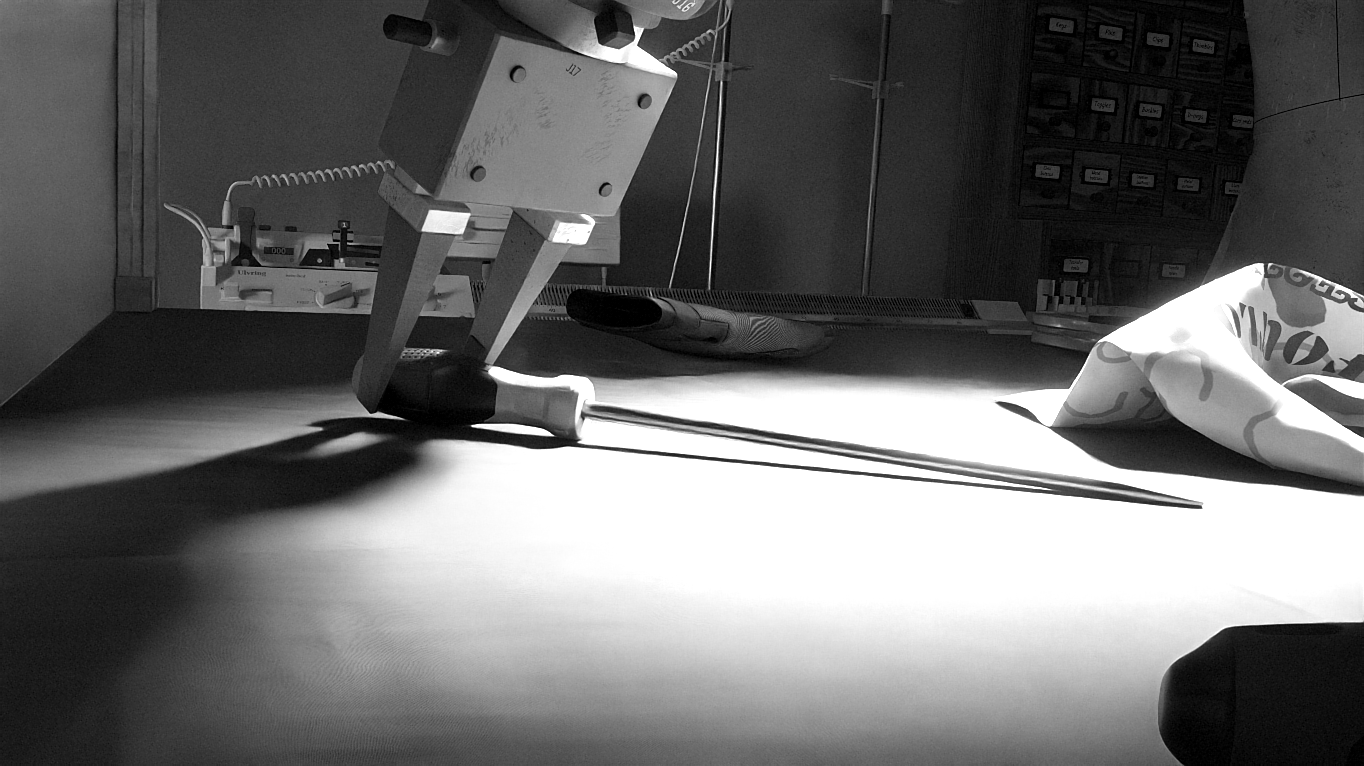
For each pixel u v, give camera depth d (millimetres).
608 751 208
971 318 1747
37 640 244
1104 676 260
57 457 414
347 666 240
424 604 281
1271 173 951
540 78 436
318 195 1882
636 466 458
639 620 279
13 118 524
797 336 832
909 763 211
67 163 689
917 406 675
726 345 788
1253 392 518
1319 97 918
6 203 511
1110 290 2142
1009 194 2155
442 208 451
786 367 836
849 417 618
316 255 1460
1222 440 524
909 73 2246
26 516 337
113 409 514
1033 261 2087
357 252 1478
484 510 375
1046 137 2169
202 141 1810
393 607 278
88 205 786
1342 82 908
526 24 435
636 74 468
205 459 425
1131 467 521
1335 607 324
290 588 287
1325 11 923
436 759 201
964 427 607
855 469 479
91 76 792
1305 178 923
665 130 2082
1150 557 366
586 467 451
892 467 488
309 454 444
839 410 641
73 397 538
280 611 270
